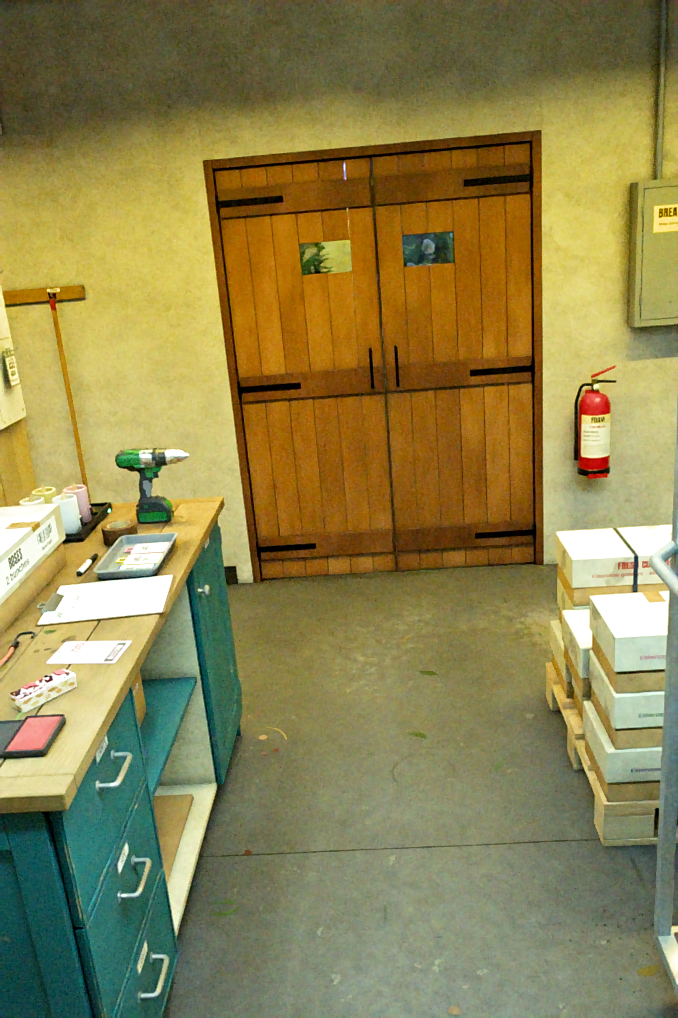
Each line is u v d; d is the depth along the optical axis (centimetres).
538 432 409.7
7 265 393.3
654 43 356.2
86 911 144.8
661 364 397.8
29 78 368.2
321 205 381.1
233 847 249.0
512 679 326.7
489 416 410.0
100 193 382.1
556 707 302.9
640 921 211.3
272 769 283.9
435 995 195.8
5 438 269.0
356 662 349.5
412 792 266.5
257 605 411.8
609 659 224.2
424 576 429.2
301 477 422.7
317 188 378.9
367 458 418.5
